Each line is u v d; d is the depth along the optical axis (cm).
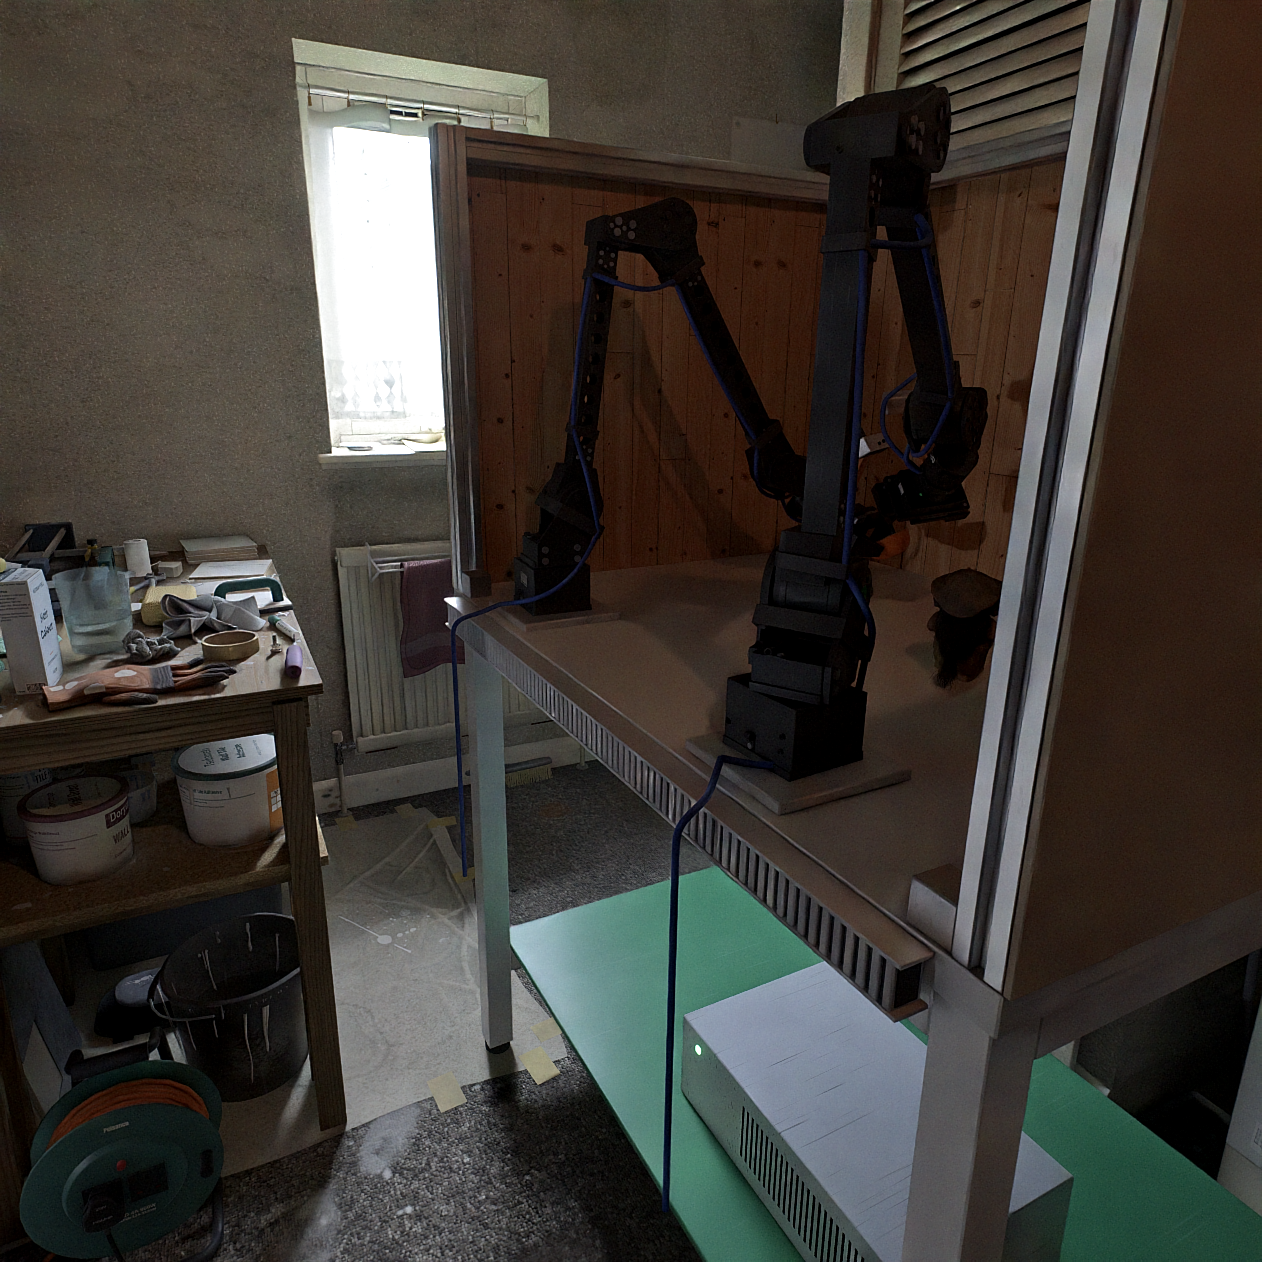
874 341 159.1
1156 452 44.7
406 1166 144.9
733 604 136.2
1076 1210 113.4
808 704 75.9
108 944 188.2
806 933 64.8
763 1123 110.6
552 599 125.0
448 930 203.2
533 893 217.7
